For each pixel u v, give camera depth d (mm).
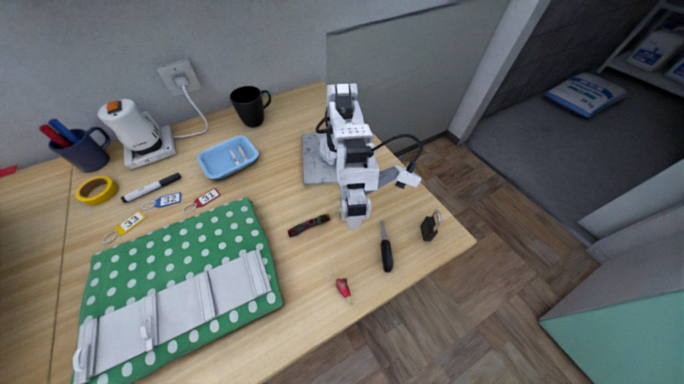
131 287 439
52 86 588
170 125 770
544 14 1356
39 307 458
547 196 1496
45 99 598
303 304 461
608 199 1483
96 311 417
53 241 537
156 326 394
